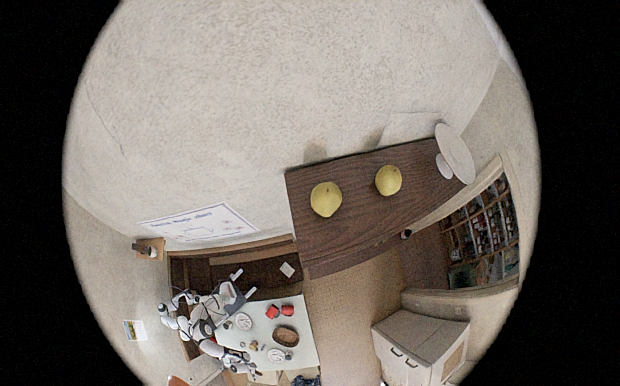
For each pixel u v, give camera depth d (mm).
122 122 167
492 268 638
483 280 706
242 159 440
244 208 723
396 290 1693
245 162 455
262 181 566
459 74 262
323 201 383
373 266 1918
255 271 1594
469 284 1120
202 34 150
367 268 1917
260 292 1848
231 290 1201
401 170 505
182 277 1350
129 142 219
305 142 451
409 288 1590
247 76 249
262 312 1151
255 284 1516
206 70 207
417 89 339
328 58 254
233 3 128
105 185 240
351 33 210
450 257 1629
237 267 1612
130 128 195
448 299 705
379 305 1634
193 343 906
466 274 1282
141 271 754
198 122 290
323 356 1345
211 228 847
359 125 439
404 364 531
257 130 369
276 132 392
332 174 513
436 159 515
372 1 148
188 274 1524
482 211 978
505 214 523
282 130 391
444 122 504
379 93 346
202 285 1479
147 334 385
